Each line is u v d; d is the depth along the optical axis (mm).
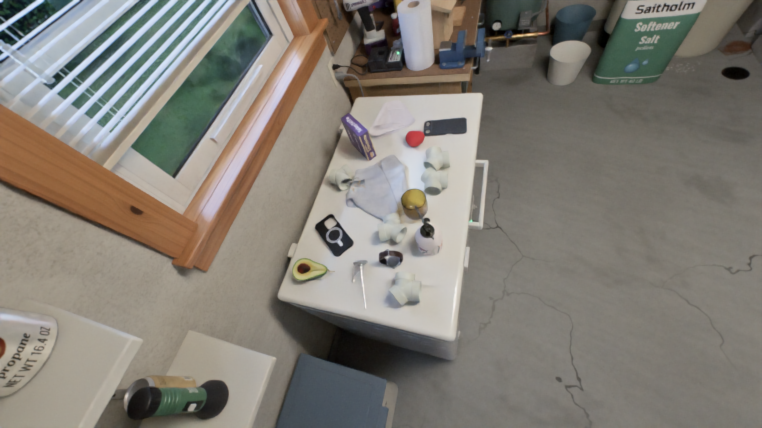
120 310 584
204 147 795
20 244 446
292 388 1136
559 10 2243
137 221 581
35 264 463
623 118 1892
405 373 1463
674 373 1218
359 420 1022
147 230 601
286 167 1040
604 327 1357
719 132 1688
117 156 562
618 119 1897
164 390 502
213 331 807
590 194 1692
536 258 1586
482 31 1103
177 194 736
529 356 1372
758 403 1118
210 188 769
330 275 906
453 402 1354
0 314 347
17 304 439
